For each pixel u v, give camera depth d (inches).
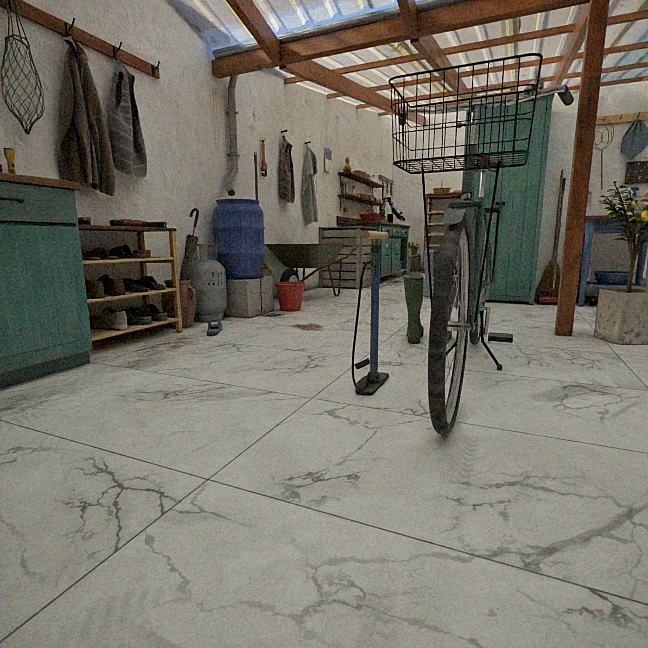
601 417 54.64
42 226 69.08
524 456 44.85
